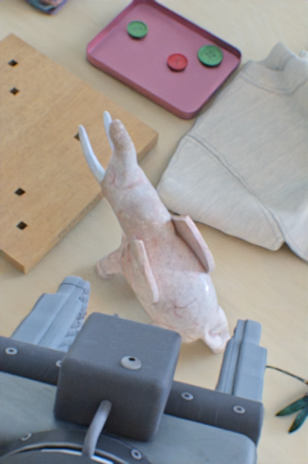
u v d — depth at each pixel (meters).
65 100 0.793
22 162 0.755
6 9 0.867
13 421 0.241
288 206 0.761
